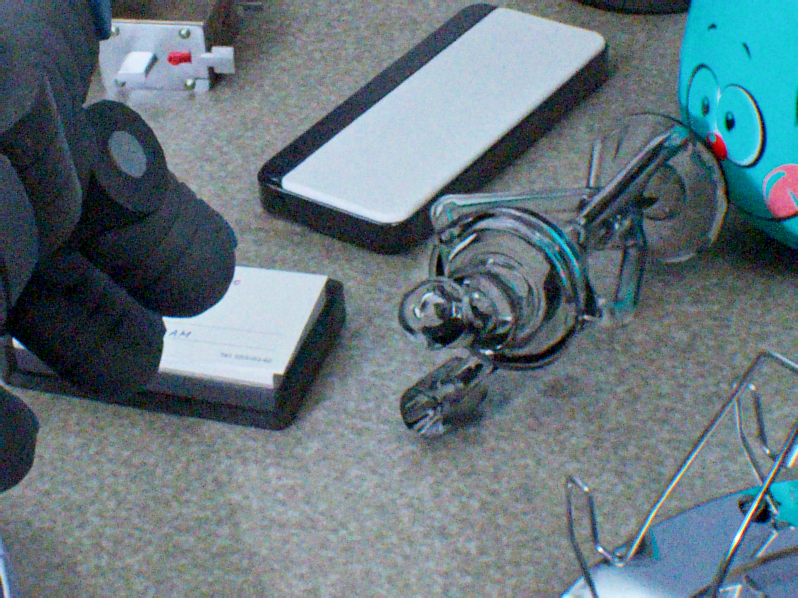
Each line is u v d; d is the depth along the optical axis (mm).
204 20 866
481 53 850
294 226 792
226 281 382
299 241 784
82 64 328
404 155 794
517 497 660
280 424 699
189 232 376
